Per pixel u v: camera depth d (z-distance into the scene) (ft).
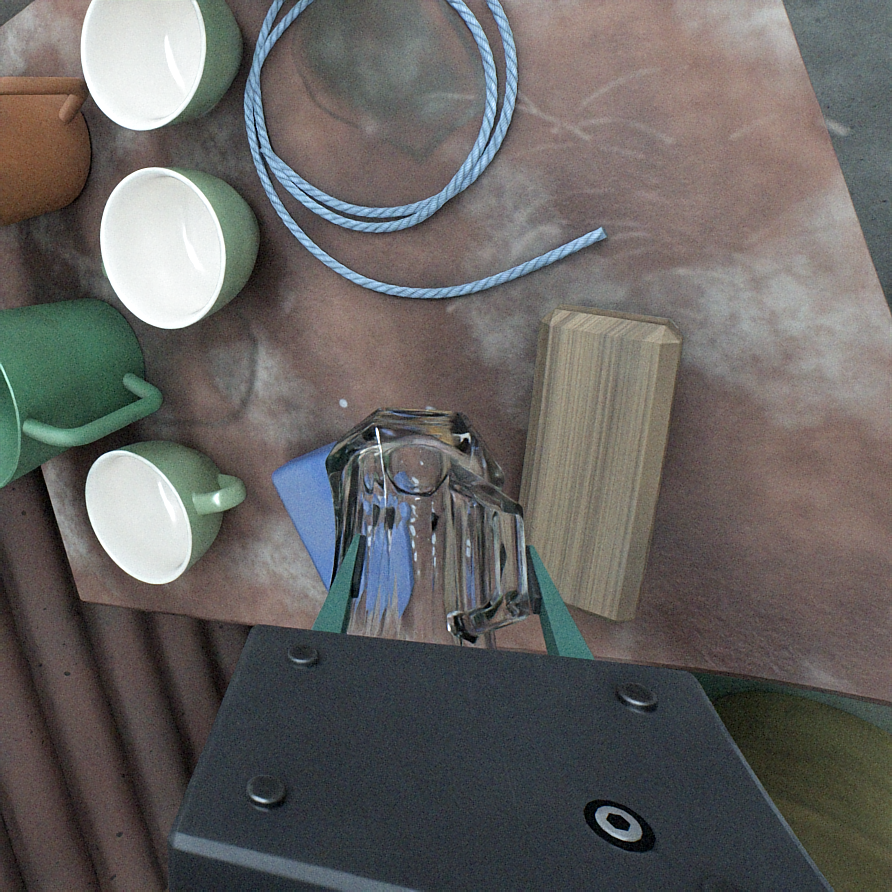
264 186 1.498
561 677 0.430
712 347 1.000
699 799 0.338
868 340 0.878
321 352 1.486
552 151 1.121
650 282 1.048
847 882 1.669
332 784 0.370
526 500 1.094
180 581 1.869
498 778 0.361
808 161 0.892
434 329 1.311
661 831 0.323
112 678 2.491
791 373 0.937
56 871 2.151
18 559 2.363
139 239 1.622
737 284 0.967
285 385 1.559
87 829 2.296
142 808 2.450
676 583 1.073
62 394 1.620
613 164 1.060
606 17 1.032
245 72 1.504
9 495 2.379
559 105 1.102
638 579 1.000
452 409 1.307
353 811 0.351
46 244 2.018
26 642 2.332
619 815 0.330
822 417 0.921
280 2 1.402
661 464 0.963
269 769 0.386
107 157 1.811
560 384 1.033
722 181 0.962
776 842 0.317
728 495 1.009
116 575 2.042
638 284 1.060
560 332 1.023
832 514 0.929
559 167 1.118
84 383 1.671
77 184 1.843
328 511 1.420
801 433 0.939
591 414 1.006
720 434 1.007
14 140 1.653
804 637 0.970
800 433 0.940
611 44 1.034
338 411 1.478
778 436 0.957
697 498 1.038
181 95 1.568
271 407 1.592
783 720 2.192
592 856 0.314
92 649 2.483
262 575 1.678
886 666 0.919
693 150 0.981
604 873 0.306
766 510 0.979
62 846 2.171
